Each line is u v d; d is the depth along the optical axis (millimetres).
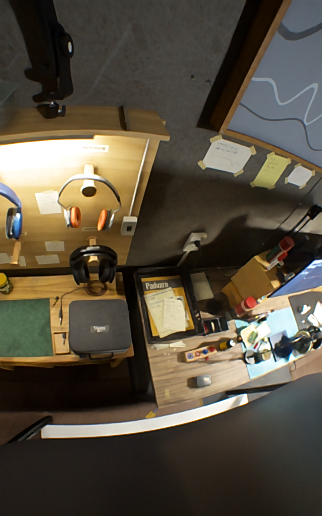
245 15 299
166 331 968
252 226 959
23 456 441
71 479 321
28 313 864
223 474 273
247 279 989
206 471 290
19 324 828
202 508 224
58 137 344
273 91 357
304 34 296
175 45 313
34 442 533
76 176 477
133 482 291
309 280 1009
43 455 434
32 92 336
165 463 350
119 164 536
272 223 964
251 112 410
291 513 212
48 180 526
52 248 783
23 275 964
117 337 810
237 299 1069
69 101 380
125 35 291
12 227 518
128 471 330
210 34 307
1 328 793
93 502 262
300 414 426
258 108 398
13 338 790
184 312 1031
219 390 888
